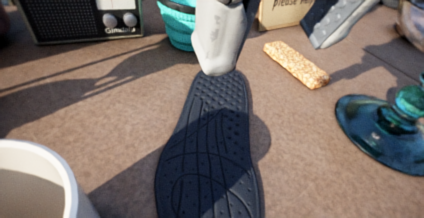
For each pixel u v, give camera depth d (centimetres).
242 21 5.5
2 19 27.8
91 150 20.7
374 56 45.3
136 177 19.5
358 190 22.2
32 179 11.8
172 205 17.8
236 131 24.1
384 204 21.6
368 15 64.6
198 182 19.5
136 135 22.6
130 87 27.4
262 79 33.2
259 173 21.8
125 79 28.3
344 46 46.4
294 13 48.1
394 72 41.7
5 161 10.4
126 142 21.8
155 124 24.0
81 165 19.5
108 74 28.5
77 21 30.0
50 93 24.7
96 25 31.4
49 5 27.4
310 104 30.8
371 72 40.2
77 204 8.5
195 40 7.5
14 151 9.9
